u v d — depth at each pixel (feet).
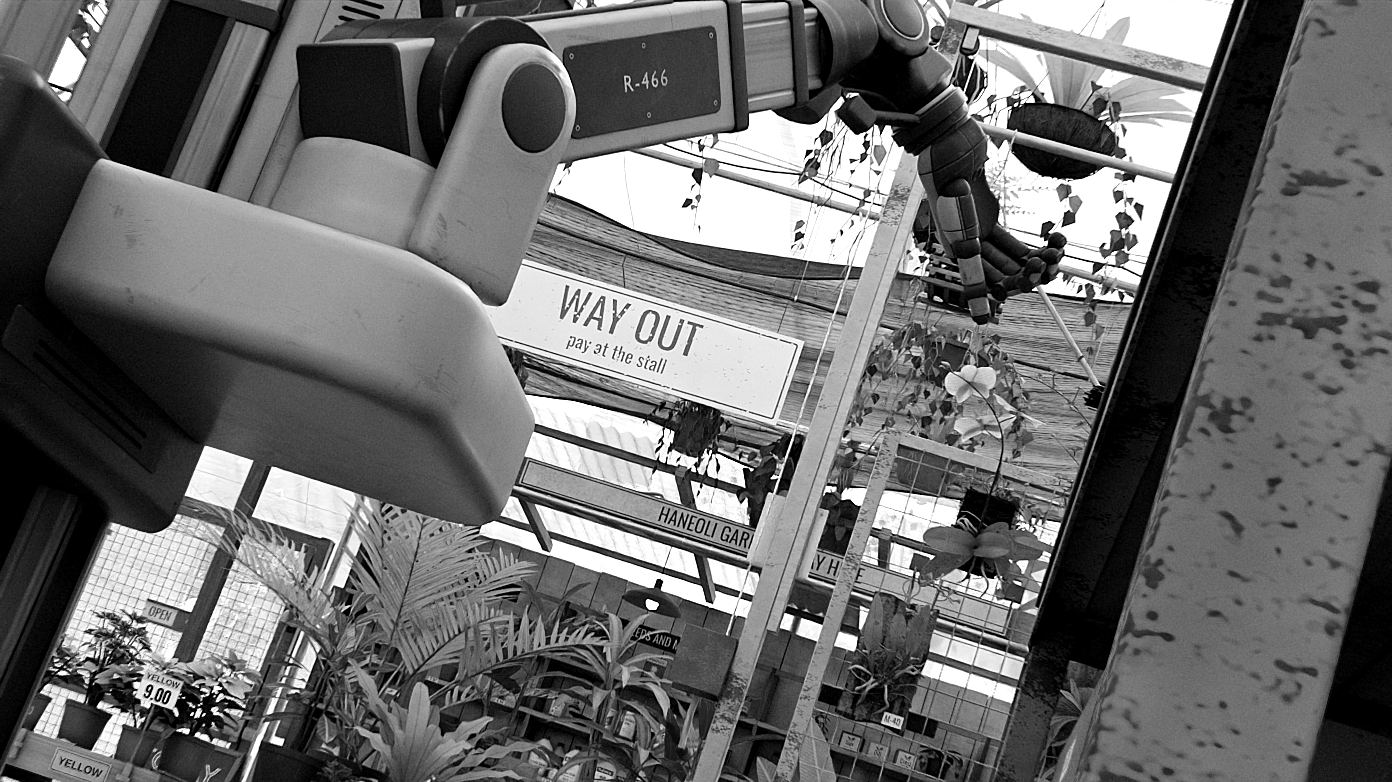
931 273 15.402
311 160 4.617
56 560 5.109
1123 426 5.123
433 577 20.311
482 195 4.557
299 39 5.376
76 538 5.189
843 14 5.713
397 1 5.382
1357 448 1.324
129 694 20.464
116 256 4.326
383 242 4.519
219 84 5.379
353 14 5.380
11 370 4.314
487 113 4.549
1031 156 18.674
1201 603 1.306
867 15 5.775
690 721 15.177
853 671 13.658
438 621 20.547
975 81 17.540
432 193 4.512
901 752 37.614
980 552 13.529
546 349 28.101
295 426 4.766
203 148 5.332
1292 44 1.487
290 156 4.860
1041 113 18.493
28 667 5.153
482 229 4.565
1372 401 1.331
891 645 13.425
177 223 4.337
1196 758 1.281
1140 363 4.691
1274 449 1.328
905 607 13.732
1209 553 1.313
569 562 39.731
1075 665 13.557
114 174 4.380
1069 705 13.342
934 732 37.391
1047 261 5.941
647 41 5.090
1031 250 6.096
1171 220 3.645
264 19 5.409
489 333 4.506
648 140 5.126
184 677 20.437
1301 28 1.429
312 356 4.247
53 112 4.169
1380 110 1.382
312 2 5.402
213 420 5.013
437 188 4.506
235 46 5.405
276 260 4.301
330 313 4.264
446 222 4.491
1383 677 6.566
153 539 40.776
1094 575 6.510
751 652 14.965
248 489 33.403
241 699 20.760
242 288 4.290
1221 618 1.302
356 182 4.550
